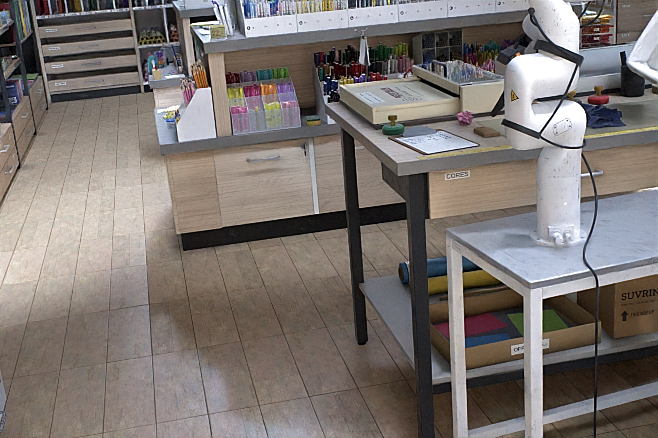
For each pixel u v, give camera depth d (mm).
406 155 2334
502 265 1913
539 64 1865
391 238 4423
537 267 1884
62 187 5844
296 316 3619
